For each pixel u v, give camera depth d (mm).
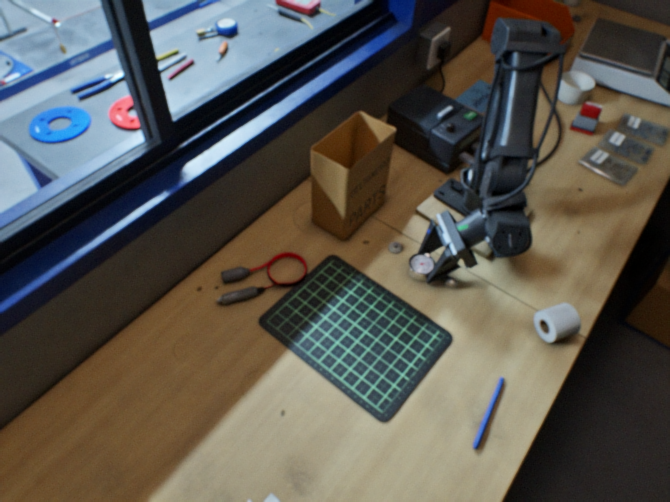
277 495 771
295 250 1073
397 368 909
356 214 1075
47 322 790
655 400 1860
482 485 793
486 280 1045
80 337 865
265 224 1116
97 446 806
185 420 837
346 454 814
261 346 928
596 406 1836
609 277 1063
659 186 1248
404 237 1109
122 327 942
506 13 1561
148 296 959
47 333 801
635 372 1928
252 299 992
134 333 934
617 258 1096
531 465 1696
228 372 894
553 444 1743
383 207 1163
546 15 1631
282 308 978
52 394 856
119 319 924
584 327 983
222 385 878
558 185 1235
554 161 1291
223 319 961
